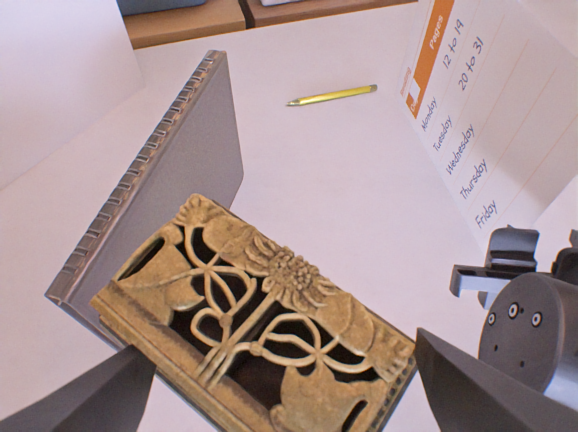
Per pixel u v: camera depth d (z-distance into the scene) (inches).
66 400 3.25
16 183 19.18
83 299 9.19
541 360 5.86
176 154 11.96
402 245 17.15
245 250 4.50
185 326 4.79
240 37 25.74
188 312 4.94
